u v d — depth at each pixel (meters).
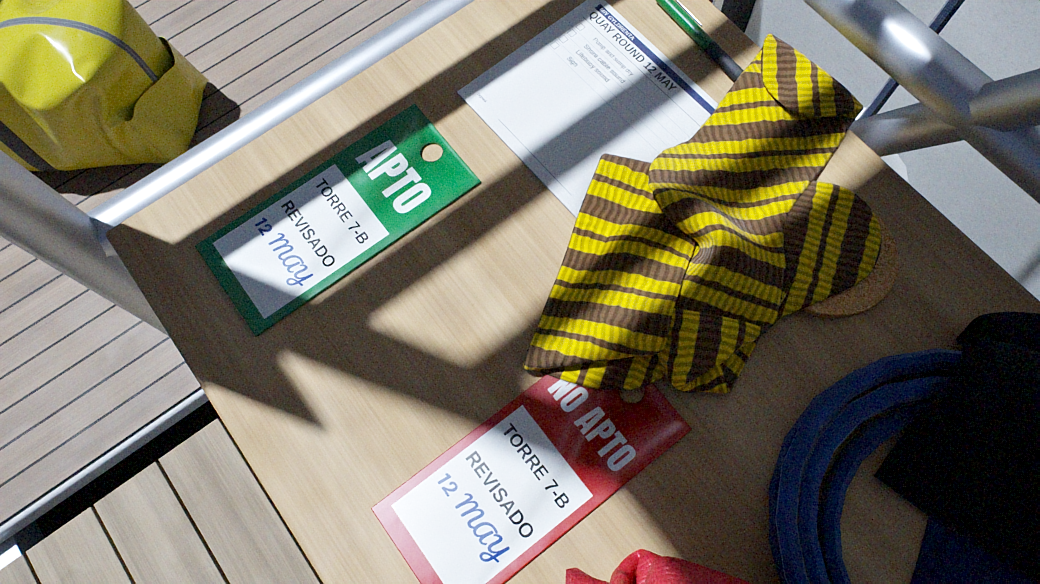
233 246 0.556
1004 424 0.462
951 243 0.539
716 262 0.500
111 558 1.394
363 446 0.505
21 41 1.391
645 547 0.476
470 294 0.539
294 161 0.582
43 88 1.411
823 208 0.539
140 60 1.499
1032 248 1.251
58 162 1.594
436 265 0.548
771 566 0.470
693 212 0.513
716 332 0.494
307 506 0.493
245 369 0.526
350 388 0.519
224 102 1.730
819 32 1.349
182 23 1.811
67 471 1.452
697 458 0.494
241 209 0.570
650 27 0.613
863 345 0.516
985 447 0.465
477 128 0.587
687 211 0.514
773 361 0.514
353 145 0.582
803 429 0.473
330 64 0.642
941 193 1.343
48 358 1.532
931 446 0.475
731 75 0.587
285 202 0.567
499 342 0.526
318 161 0.582
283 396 0.519
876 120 0.581
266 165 0.582
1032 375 0.461
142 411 1.487
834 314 0.517
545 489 0.488
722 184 0.550
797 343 0.518
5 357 1.536
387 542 0.483
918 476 0.478
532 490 0.488
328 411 0.514
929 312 0.522
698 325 0.495
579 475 0.490
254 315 0.537
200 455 1.453
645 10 0.619
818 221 0.535
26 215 0.522
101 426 1.480
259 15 1.811
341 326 0.535
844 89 0.573
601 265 0.529
